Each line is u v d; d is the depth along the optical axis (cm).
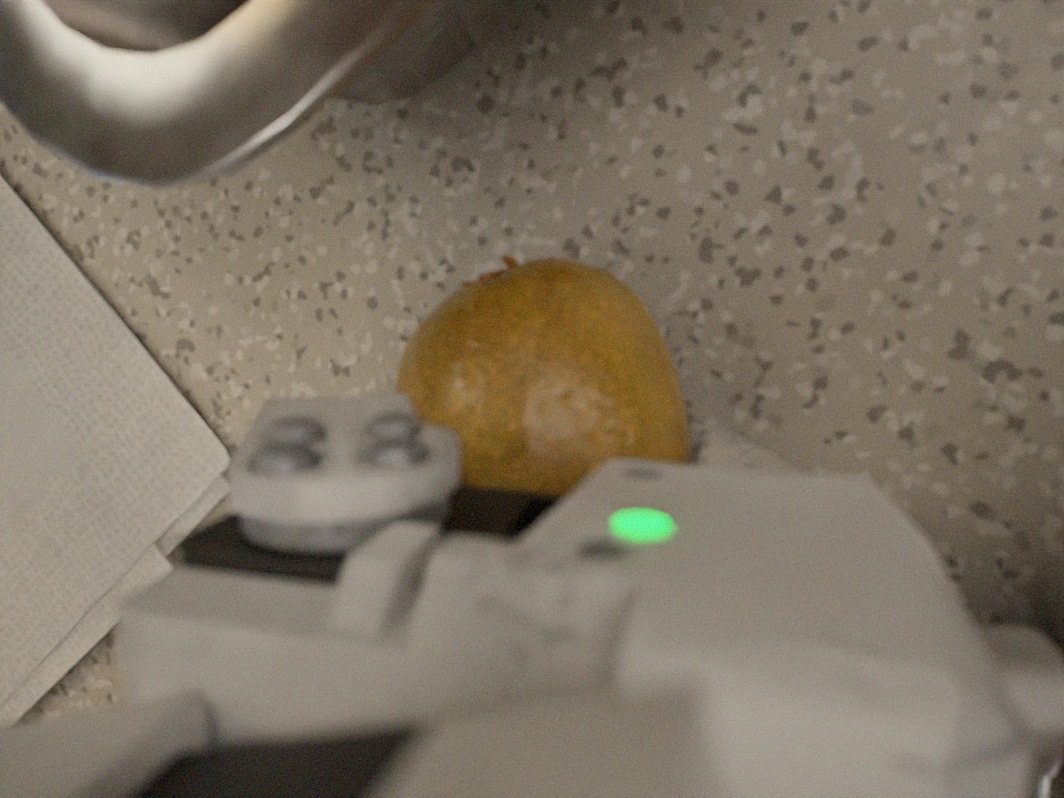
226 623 6.0
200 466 18.0
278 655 5.7
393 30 9.1
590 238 15.1
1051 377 13.1
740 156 14.2
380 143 16.2
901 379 13.8
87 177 18.4
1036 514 13.4
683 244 14.6
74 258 18.8
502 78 15.3
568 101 15.0
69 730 5.6
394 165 16.2
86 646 19.4
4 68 10.6
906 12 13.2
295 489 6.7
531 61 15.1
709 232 14.5
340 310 16.9
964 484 13.6
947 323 13.5
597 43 14.7
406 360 12.9
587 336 11.6
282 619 6.0
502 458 11.3
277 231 17.1
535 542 6.2
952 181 13.2
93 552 18.9
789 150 13.9
